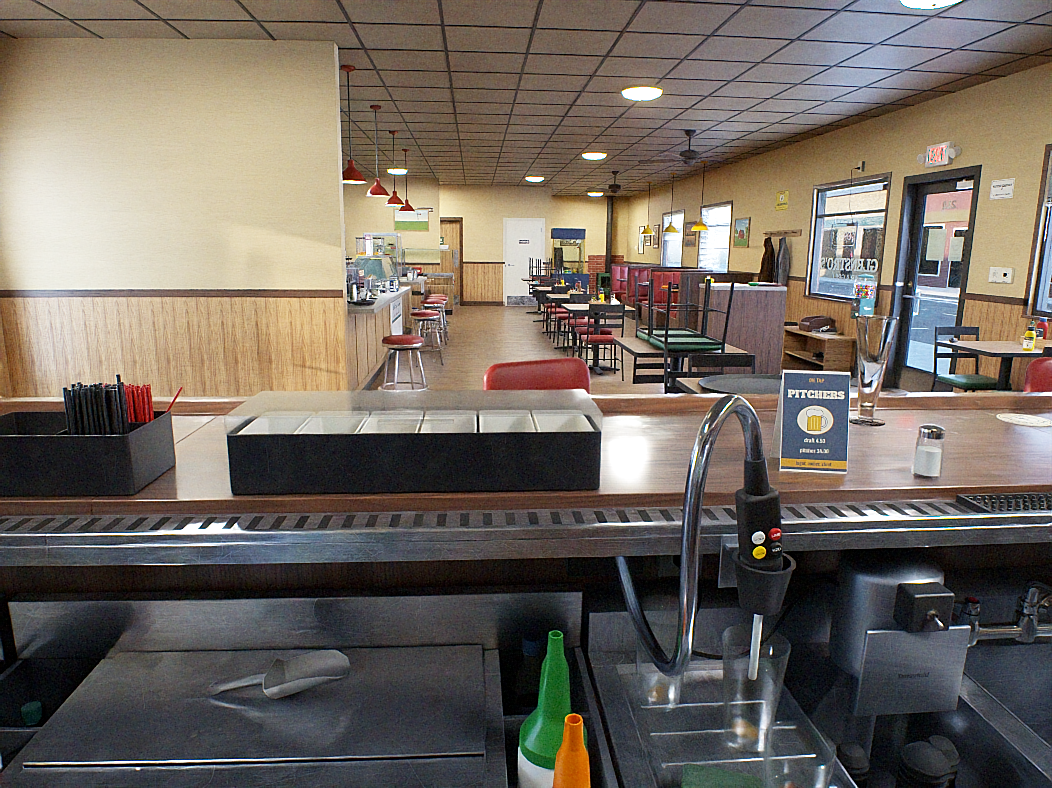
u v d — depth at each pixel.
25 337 5.076
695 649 1.103
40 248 4.954
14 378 5.132
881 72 5.428
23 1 3.946
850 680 1.020
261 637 1.064
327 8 4.148
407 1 4.029
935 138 6.284
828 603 1.111
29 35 4.599
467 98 6.687
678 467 1.047
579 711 1.051
